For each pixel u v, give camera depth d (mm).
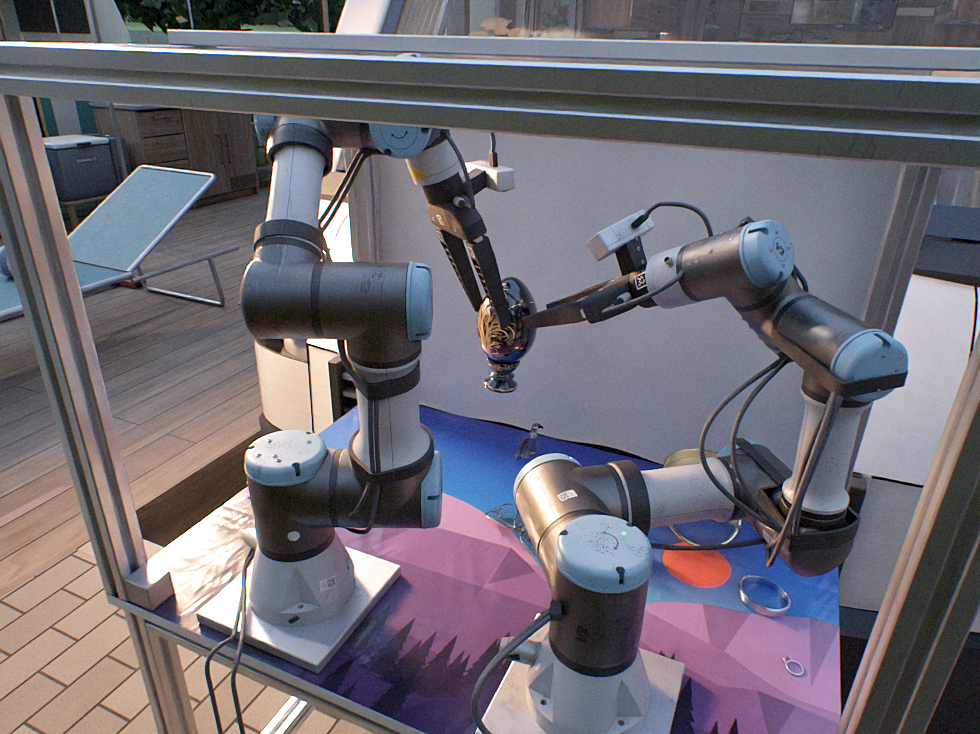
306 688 753
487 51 642
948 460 394
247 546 943
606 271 1077
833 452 653
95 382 743
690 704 732
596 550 621
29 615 1733
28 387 2848
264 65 467
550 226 1076
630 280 765
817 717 722
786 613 855
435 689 741
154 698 942
